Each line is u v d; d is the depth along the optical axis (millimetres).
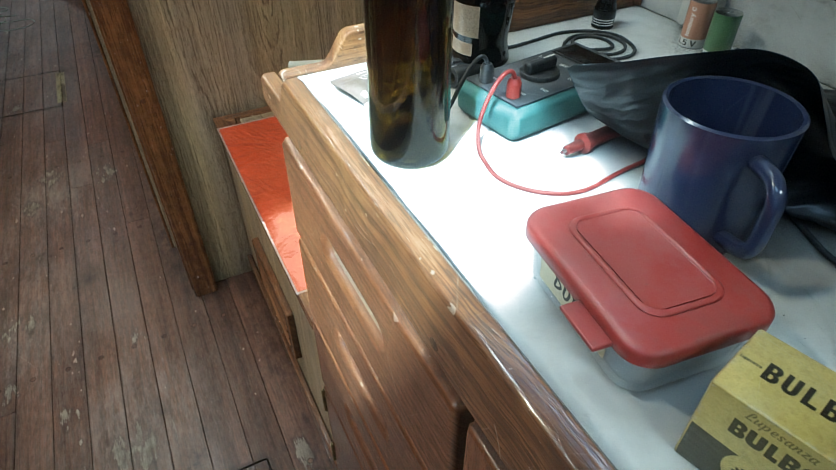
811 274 359
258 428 1194
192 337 1379
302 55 1263
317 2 1210
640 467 265
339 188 426
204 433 1188
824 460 211
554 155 465
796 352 246
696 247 312
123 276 1539
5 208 1771
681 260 303
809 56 560
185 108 1216
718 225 354
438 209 413
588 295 287
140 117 1151
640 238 317
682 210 357
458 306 295
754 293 286
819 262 368
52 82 2432
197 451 1156
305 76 580
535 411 249
